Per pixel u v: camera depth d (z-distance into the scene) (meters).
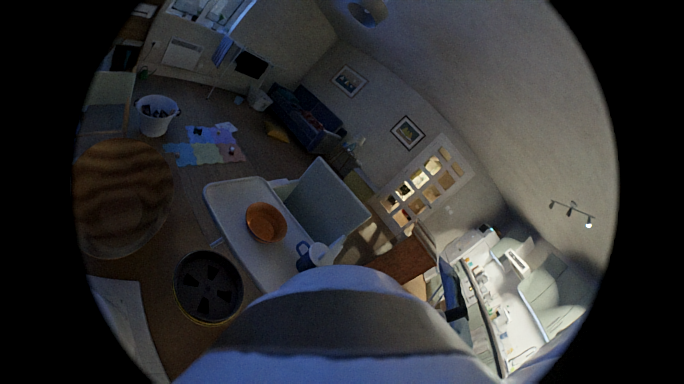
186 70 1.393
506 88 0.831
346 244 1.963
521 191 1.605
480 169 2.594
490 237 2.236
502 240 2.040
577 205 0.488
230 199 0.401
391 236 3.184
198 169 1.076
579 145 0.327
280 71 2.937
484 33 0.584
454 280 0.909
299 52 2.807
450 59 1.212
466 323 0.664
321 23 2.406
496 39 0.537
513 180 1.701
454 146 2.713
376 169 3.330
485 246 2.241
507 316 0.978
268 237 0.414
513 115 0.974
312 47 2.892
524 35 0.305
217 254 0.145
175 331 0.107
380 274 0.075
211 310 0.109
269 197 0.531
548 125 0.592
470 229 2.775
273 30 1.960
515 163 1.425
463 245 2.591
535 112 0.669
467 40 0.793
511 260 1.471
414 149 3.014
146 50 0.573
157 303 0.113
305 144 2.821
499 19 0.372
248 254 0.339
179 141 1.024
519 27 0.291
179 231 0.239
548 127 0.602
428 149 2.904
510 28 0.358
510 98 0.867
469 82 1.261
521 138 1.052
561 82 0.265
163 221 0.170
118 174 0.131
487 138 1.767
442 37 1.006
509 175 1.750
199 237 0.274
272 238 0.418
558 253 0.908
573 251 0.581
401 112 2.978
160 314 0.105
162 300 0.126
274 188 0.584
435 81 1.884
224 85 2.207
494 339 0.748
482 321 1.086
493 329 0.865
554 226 0.979
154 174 0.209
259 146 2.026
